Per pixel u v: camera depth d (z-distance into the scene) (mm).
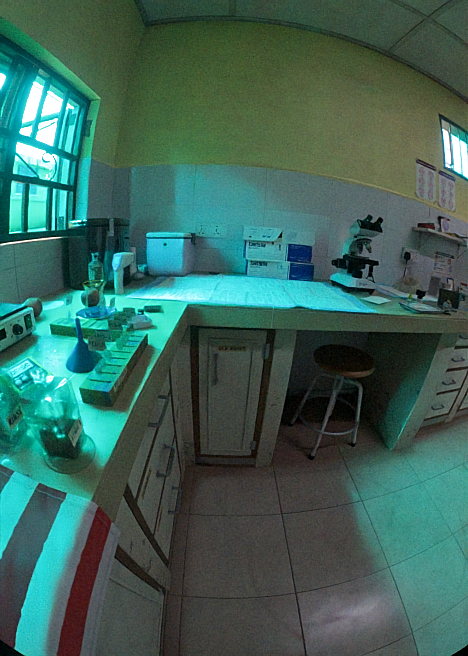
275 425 1021
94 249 838
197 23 877
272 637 270
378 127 1183
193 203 1328
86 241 818
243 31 926
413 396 1071
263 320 813
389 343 1359
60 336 474
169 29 884
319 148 1247
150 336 525
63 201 984
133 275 1075
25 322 427
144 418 348
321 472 1075
